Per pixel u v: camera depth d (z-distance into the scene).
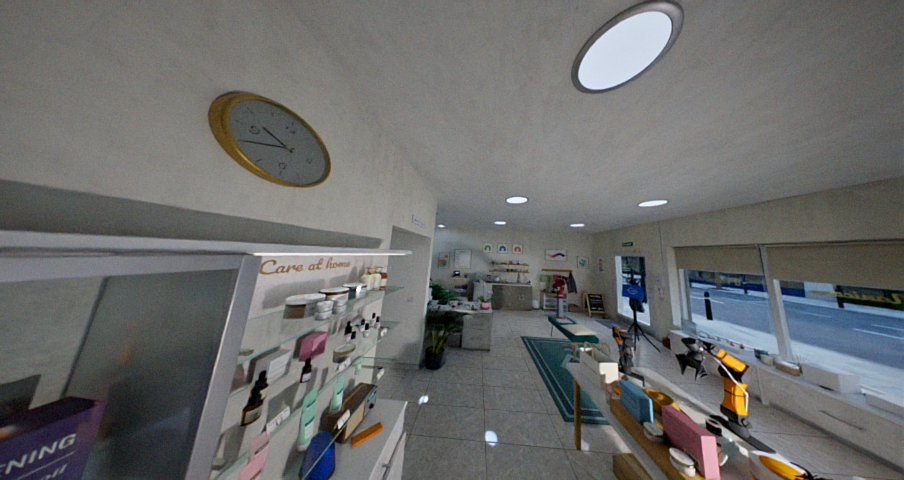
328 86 0.745
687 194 2.081
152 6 0.349
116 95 0.321
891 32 0.594
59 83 0.278
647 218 3.337
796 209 1.983
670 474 0.744
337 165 0.816
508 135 1.180
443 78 0.812
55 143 0.277
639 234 3.904
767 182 1.701
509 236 5.622
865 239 1.649
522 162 1.514
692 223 2.944
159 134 0.365
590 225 4.269
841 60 0.680
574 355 2.593
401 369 2.248
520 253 5.513
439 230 5.756
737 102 0.873
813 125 0.996
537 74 0.777
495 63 0.739
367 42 0.682
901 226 1.484
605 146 1.255
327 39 0.678
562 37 0.643
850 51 0.651
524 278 5.404
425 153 1.435
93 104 0.302
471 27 0.625
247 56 0.491
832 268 1.822
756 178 1.631
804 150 1.213
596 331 3.664
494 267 5.495
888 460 1.346
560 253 5.457
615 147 1.262
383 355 2.301
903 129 0.999
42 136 0.269
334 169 0.801
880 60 0.675
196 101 0.409
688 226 2.998
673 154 1.317
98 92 0.306
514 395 1.902
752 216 2.300
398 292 2.416
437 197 2.568
